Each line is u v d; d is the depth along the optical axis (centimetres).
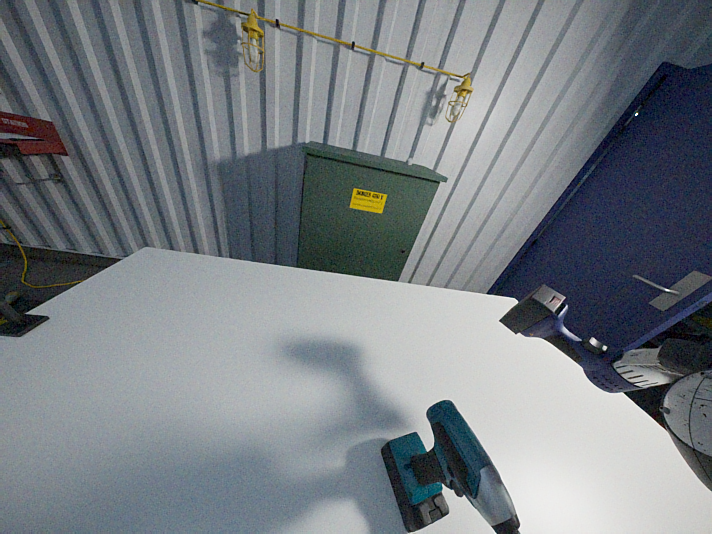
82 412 38.3
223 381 47.4
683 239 93.9
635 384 32.4
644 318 100.1
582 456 48.5
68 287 151.4
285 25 97.8
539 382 64.6
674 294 92.0
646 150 113.7
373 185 107.5
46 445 34.0
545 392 61.8
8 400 37.8
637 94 119.2
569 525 38.0
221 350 53.6
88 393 40.8
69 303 56.6
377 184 107.3
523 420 53.2
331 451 40.4
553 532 36.8
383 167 100.8
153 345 51.3
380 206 113.8
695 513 43.3
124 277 68.5
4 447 33.0
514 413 54.3
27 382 40.5
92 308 56.7
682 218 95.6
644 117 117.9
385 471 39.4
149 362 47.8
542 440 49.9
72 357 45.6
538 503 39.8
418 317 80.1
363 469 39.1
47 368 43.0
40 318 50.5
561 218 151.9
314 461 38.7
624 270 111.2
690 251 91.2
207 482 34.0
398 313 79.8
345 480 37.3
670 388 15.8
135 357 48.1
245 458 37.3
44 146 117.0
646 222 107.1
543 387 63.2
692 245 91.0
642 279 99.7
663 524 40.7
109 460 34.0
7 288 141.3
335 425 44.3
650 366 27.9
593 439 52.5
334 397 49.1
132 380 44.1
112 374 44.4
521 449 47.3
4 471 31.0
